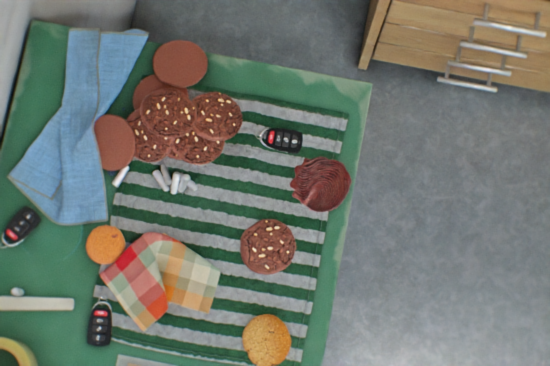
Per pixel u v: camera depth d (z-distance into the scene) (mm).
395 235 2333
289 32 2413
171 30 2411
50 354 1494
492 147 2369
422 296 2310
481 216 2342
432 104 2386
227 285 1509
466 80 2396
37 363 1489
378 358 2286
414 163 2362
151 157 1513
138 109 1515
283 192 1533
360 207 2343
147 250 1476
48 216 1527
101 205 1531
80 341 1498
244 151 1533
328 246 1524
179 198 1530
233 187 1532
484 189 2353
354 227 2335
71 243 1522
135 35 1573
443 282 2316
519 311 2306
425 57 2209
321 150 1545
